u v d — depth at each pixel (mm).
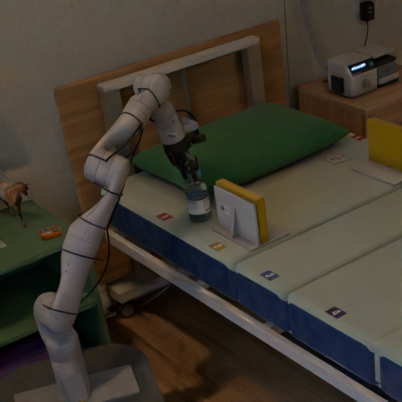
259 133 3178
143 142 3398
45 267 3394
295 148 3184
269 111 3343
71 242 2514
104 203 2495
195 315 3649
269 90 3660
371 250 2737
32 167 3277
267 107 3393
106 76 3197
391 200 2970
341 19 3869
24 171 3264
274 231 2851
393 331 2381
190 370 3354
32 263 3396
